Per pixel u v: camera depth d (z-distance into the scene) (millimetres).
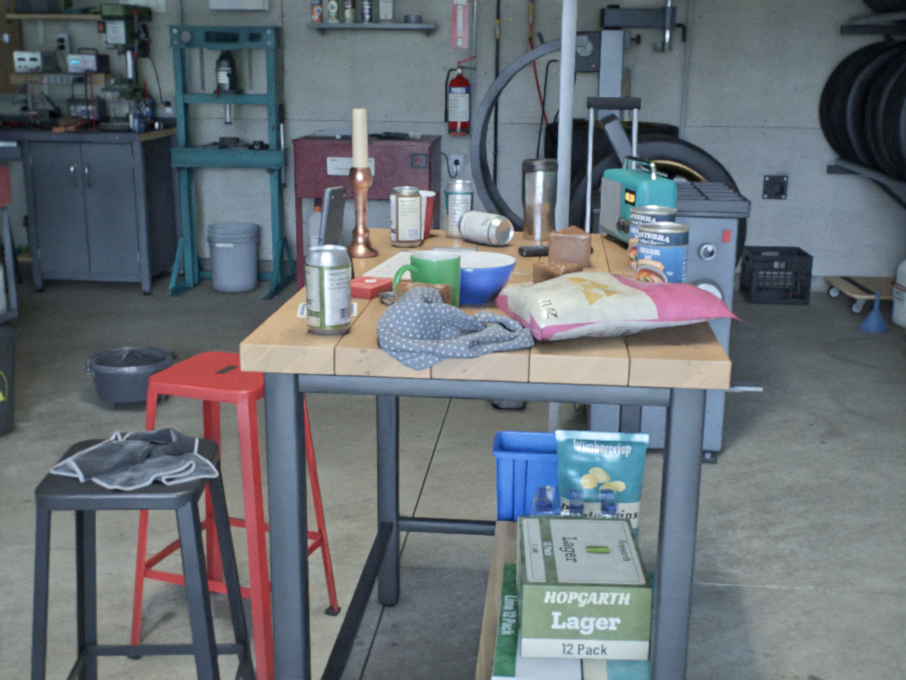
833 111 5738
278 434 1565
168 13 6414
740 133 6264
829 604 2743
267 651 2346
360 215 2161
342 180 5947
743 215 3508
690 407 1494
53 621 2623
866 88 5481
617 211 2310
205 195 6671
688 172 4082
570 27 3356
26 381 4536
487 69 6314
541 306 1494
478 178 4136
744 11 6095
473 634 2583
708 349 1507
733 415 4194
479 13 6239
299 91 6454
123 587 2793
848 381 4655
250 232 6247
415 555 2989
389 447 2594
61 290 6283
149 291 6280
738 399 4392
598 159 4120
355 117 2112
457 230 2397
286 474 1580
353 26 6112
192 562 1754
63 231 6123
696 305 1533
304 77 6430
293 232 6676
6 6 6473
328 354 1500
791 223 6365
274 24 6369
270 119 6092
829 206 6319
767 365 4886
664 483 1533
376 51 6350
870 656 2505
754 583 2849
